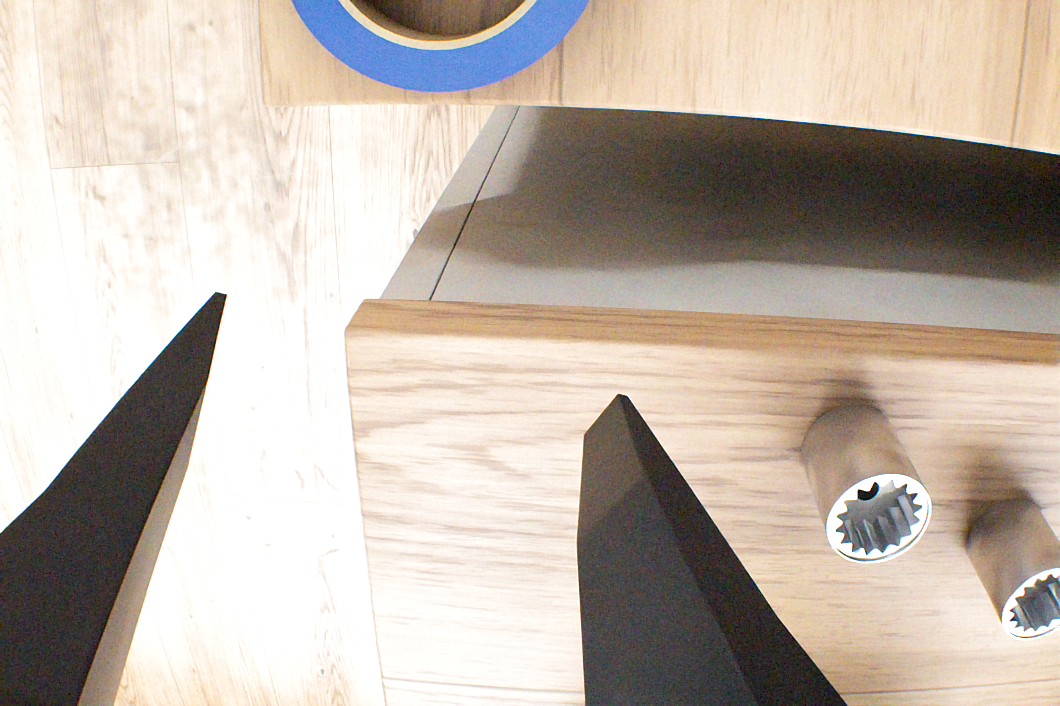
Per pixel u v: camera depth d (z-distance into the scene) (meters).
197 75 1.150
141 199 1.242
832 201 0.471
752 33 0.293
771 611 0.096
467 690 0.369
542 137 0.597
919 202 0.483
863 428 0.277
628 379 0.294
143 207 1.247
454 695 0.371
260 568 1.557
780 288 0.345
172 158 1.209
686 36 0.296
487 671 0.362
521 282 0.344
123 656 0.084
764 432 0.299
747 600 0.096
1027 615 0.290
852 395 0.290
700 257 0.375
